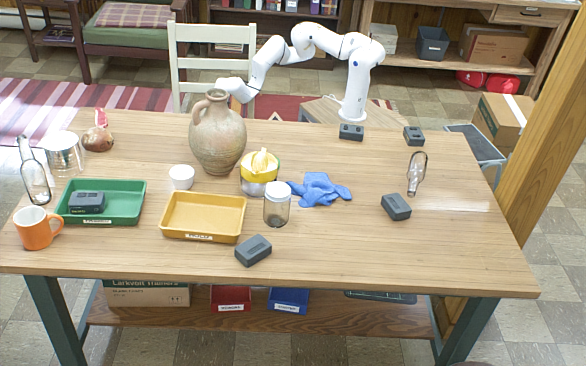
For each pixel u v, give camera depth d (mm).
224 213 1471
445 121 3463
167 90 3465
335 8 3630
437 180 1693
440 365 1725
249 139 1792
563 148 1443
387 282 1322
